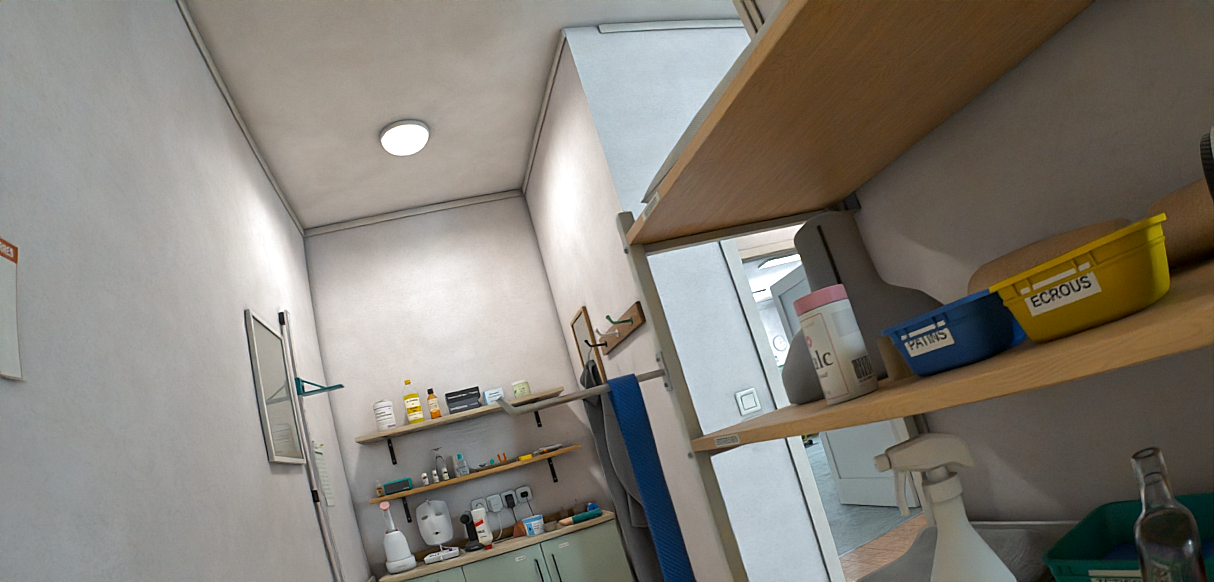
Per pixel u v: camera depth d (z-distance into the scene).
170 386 1.153
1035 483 0.779
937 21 0.522
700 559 2.196
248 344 1.839
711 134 0.640
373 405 3.004
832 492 5.625
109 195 0.999
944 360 0.488
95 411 0.812
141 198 1.162
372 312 3.292
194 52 1.653
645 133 2.335
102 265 0.934
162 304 1.199
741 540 1.939
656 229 0.906
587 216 2.619
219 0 1.602
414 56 2.255
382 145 2.739
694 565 2.274
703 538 2.121
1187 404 0.545
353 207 3.267
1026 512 0.799
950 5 0.497
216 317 1.570
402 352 3.273
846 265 0.816
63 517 0.639
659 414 2.286
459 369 3.335
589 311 2.909
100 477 0.774
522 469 3.258
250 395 1.737
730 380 2.110
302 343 2.721
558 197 3.014
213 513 1.205
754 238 4.139
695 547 2.220
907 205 0.941
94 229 0.919
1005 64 0.660
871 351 0.742
